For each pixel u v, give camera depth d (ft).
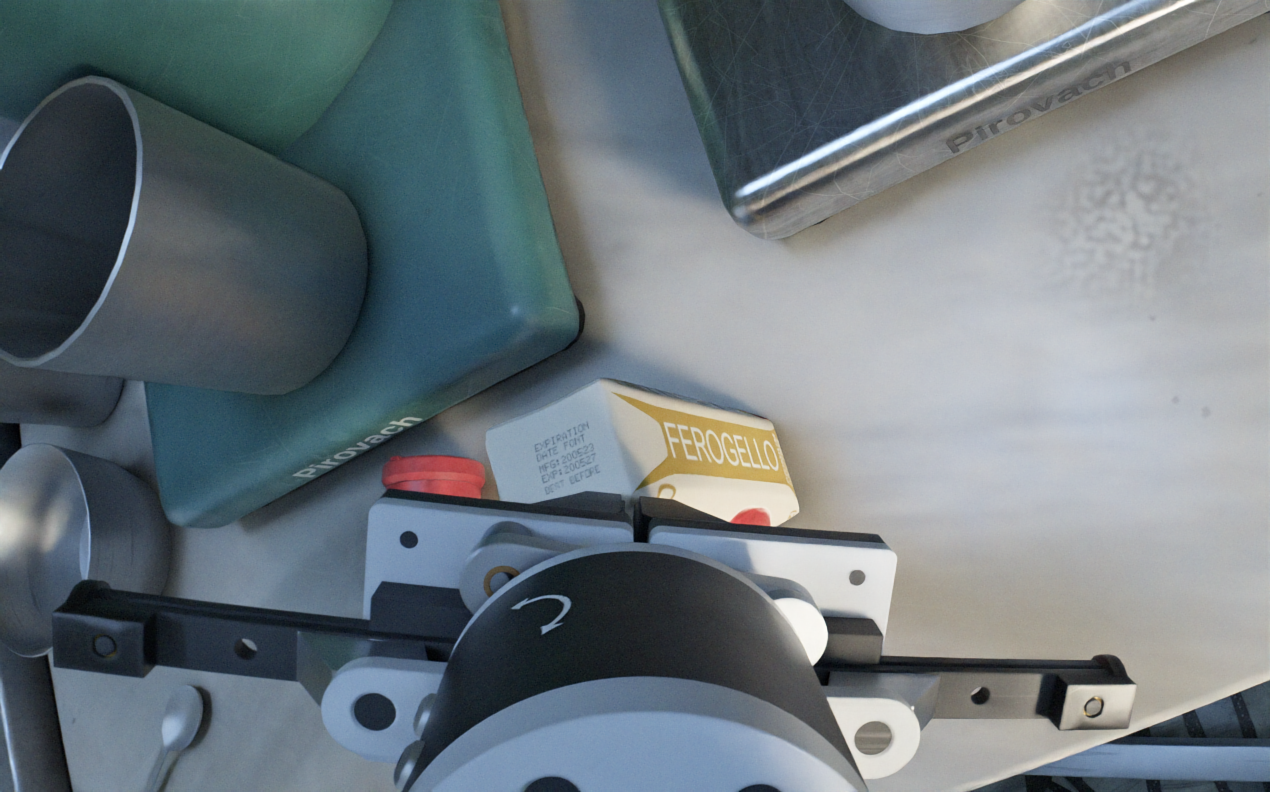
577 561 0.443
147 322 0.879
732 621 0.406
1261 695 3.533
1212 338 1.039
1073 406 1.062
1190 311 1.050
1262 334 1.027
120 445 1.426
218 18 1.025
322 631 0.464
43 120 0.923
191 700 1.291
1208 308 1.045
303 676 0.455
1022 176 1.122
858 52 1.034
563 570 0.435
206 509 1.186
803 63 1.048
